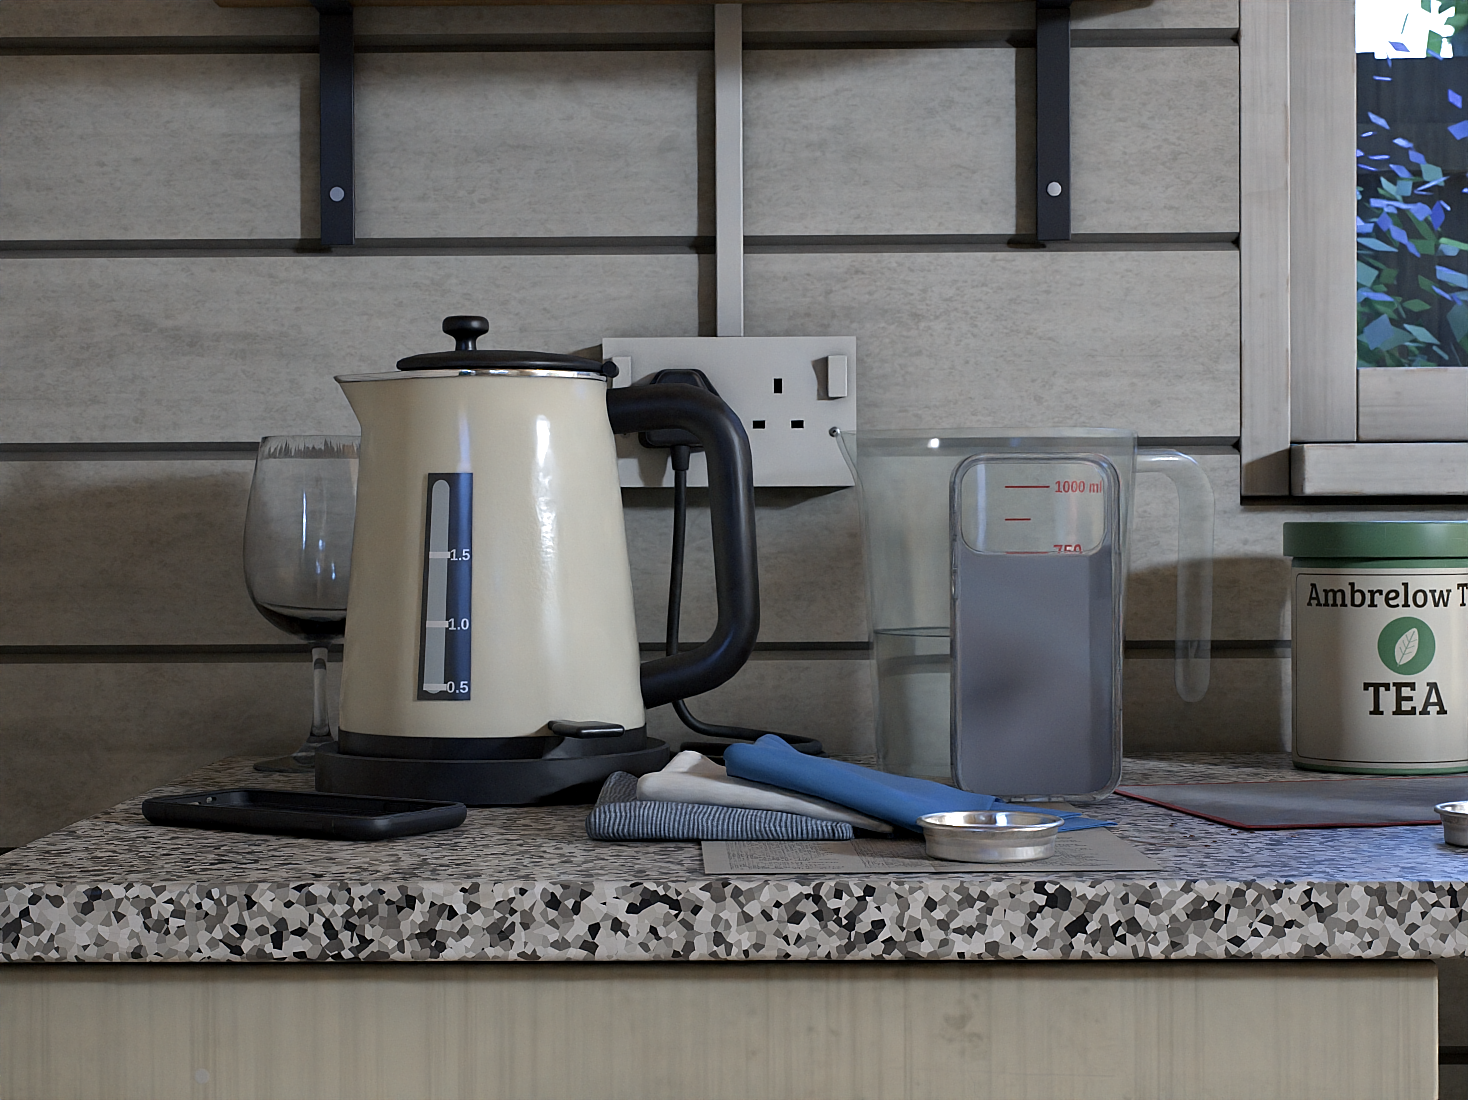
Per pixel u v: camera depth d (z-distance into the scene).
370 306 1.523
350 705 1.282
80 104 1.525
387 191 1.523
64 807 1.529
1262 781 1.340
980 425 1.519
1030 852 1.020
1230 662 1.518
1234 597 1.518
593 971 0.994
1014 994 0.992
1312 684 1.392
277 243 1.527
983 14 1.517
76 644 1.528
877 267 1.519
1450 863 1.018
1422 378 1.554
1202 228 1.516
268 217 1.524
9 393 1.527
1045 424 1.519
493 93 1.521
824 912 0.973
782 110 1.519
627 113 1.520
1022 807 1.153
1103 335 1.517
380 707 1.261
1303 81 1.552
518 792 1.234
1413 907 0.970
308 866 1.026
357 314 1.524
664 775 1.108
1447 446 1.486
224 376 1.525
